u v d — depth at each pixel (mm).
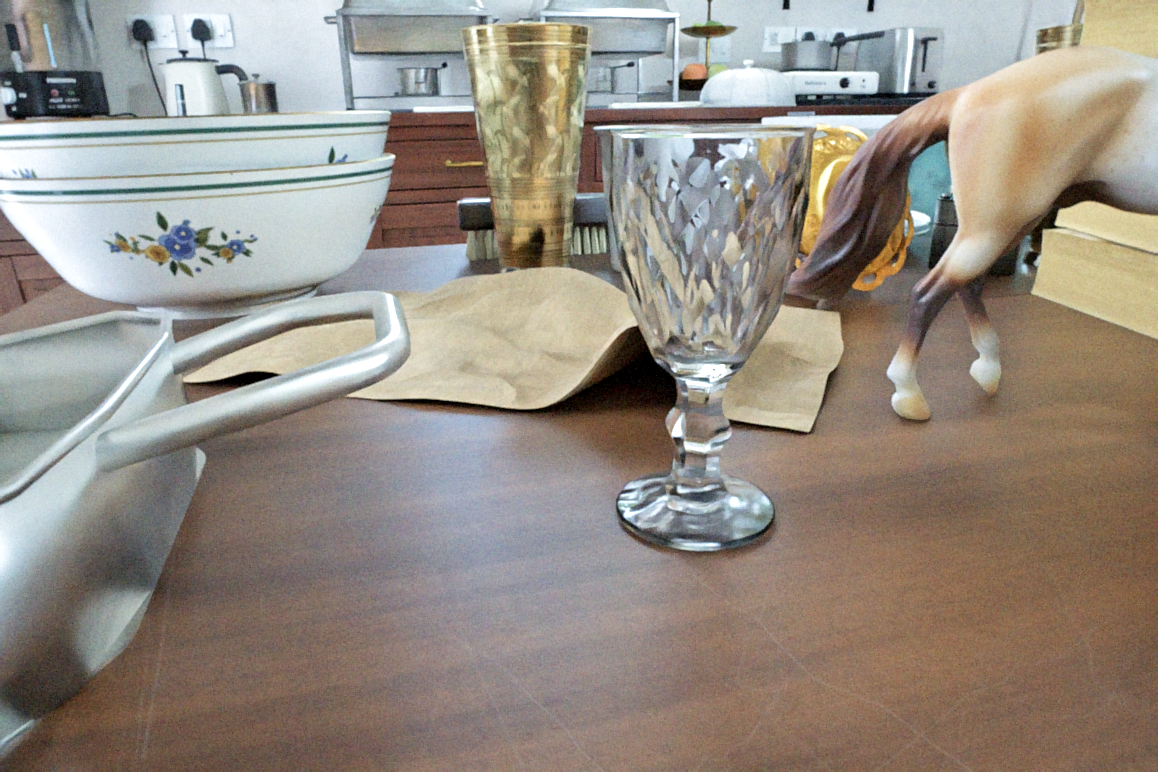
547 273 425
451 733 138
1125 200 236
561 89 456
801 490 224
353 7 1660
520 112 456
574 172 491
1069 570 182
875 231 272
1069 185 234
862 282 453
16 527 133
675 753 133
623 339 278
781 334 334
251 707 145
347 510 218
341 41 1668
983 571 183
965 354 344
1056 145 226
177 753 134
